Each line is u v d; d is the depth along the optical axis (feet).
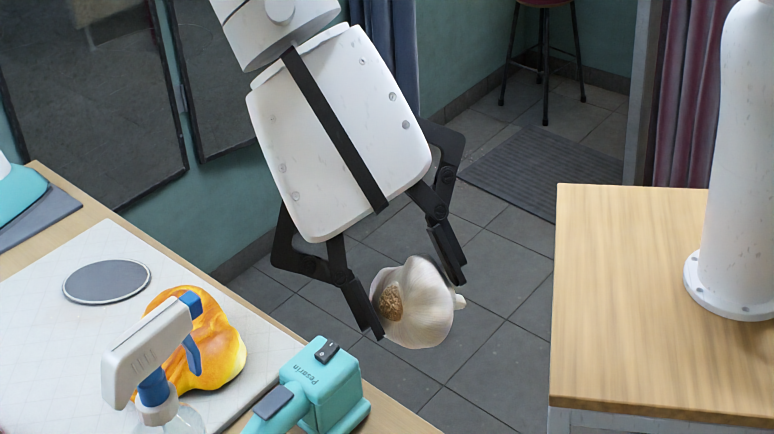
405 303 1.749
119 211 7.111
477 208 9.097
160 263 3.579
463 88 10.767
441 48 10.146
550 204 8.983
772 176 2.779
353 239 8.848
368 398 2.901
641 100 6.593
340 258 1.737
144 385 2.143
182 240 7.824
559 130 10.283
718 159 2.910
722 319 3.049
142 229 7.427
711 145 6.434
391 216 9.127
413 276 1.736
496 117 10.692
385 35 8.323
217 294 3.373
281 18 1.572
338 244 1.735
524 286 7.981
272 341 3.119
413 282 1.730
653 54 6.526
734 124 2.776
